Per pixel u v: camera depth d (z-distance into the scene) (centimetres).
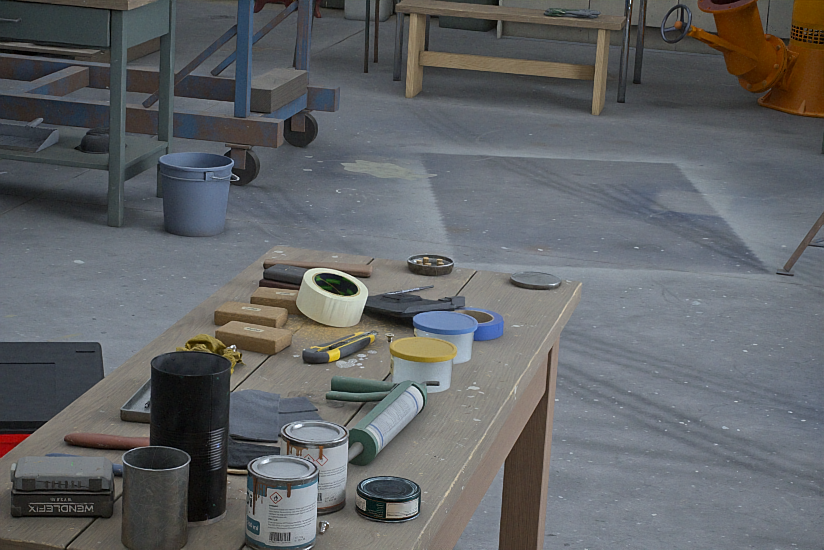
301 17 868.3
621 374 598.8
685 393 585.0
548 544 471.9
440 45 1177.5
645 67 1142.6
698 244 755.7
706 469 525.8
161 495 247.4
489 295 369.7
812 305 683.3
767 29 1176.7
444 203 796.3
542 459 381.9
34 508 257.6
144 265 684.7
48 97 817.1
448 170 854.6
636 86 1080.5
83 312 628.6
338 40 1174.2
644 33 1082.0
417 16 1000.5
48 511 257.8
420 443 292.6
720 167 891.6
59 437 286.4
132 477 247.4
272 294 352.6
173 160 736.7
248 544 252.8
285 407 301.9
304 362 325.6
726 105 1040.6
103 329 612.9
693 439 547.5
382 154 878.1
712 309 671.7
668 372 603.2
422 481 278.1
